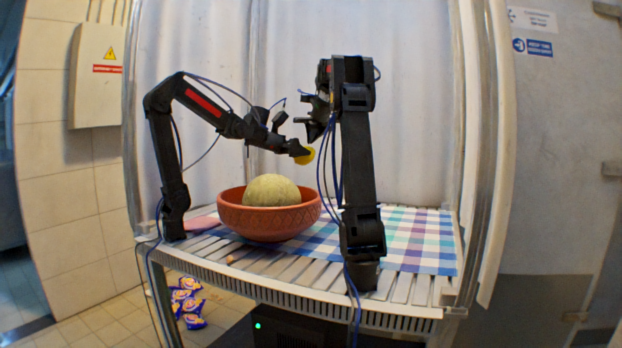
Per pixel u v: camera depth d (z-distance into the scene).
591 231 0.839
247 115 0.885
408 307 0.459
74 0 1.156
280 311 0.953
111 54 1.403
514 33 0.912
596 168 0.812
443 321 0.453
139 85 0.786
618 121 0.727
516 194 1.007
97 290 1.492
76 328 1.175
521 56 0.918
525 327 1.005
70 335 1.096
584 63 0.776
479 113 0.401
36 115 1.100
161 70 0.837
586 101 0.802
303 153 0.950
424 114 1.034
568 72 0.825
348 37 1.106
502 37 0.369
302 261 0.650
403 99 1.076
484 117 0.383
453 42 0.912
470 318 1.133
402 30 1.031
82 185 1.438
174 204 0.710
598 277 0.816
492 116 0.378
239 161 1.269
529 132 0.953
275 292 0.539
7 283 1.304
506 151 0.392
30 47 0.975
